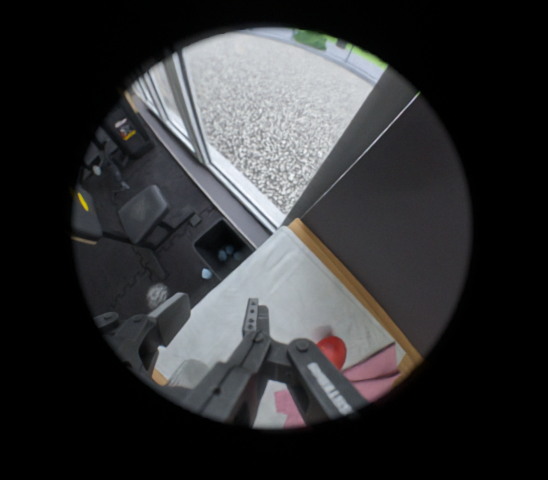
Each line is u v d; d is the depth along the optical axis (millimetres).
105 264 894
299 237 279
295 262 264
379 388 198
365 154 109
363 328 245
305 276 260
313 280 260
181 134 1155
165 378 165
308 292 253
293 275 257
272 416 168
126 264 944
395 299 208
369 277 236
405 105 127
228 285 236
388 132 81
